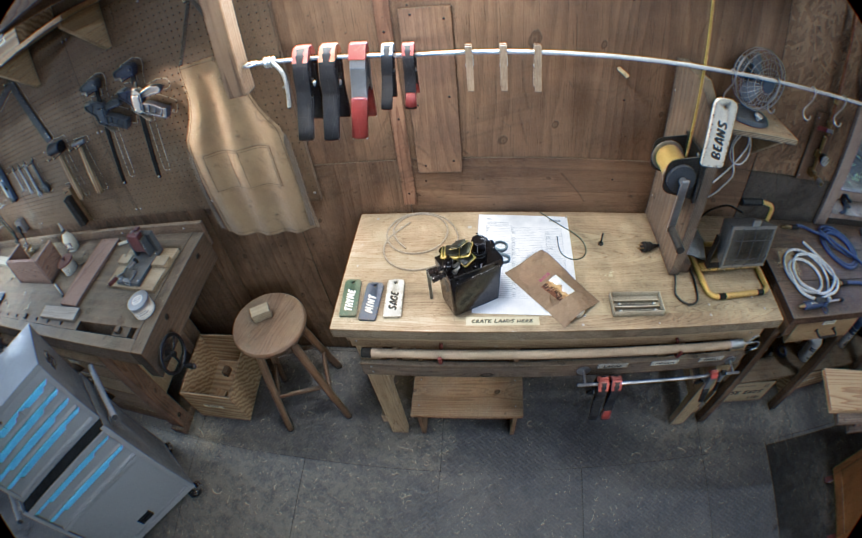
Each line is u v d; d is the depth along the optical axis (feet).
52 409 3.272
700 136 3.113
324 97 2.080
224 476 5.720
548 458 5.651
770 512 4.235
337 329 3.983
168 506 4.958
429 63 3.664
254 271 6.036
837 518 3.451
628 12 3.067
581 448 5.682
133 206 5.117
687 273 4.026
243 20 3.300
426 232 4.773
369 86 2.178
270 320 5.230
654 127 3.892
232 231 5.119
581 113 3.912
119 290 4.629
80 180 4.774
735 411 5.575
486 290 3.877
